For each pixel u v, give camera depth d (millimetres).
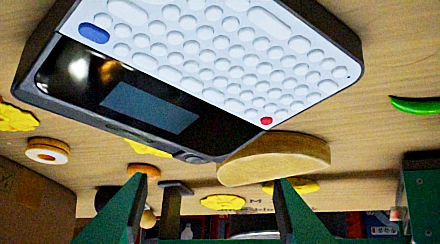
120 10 228
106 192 641
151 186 632
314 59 266
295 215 142
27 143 505
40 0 274
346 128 416
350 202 644
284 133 428
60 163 513
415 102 354
